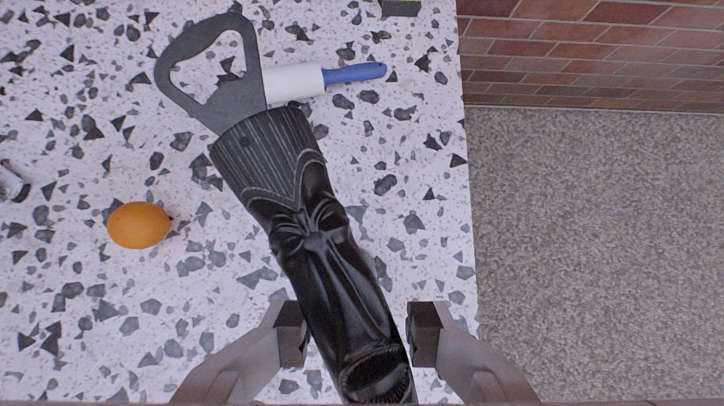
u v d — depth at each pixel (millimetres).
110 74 434
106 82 432
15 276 379
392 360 84
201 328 379
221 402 58
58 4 451
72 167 408
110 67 436
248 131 72
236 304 386
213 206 407
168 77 85
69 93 426
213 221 403
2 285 377
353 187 420
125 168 411
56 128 416
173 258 392
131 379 365
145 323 377
